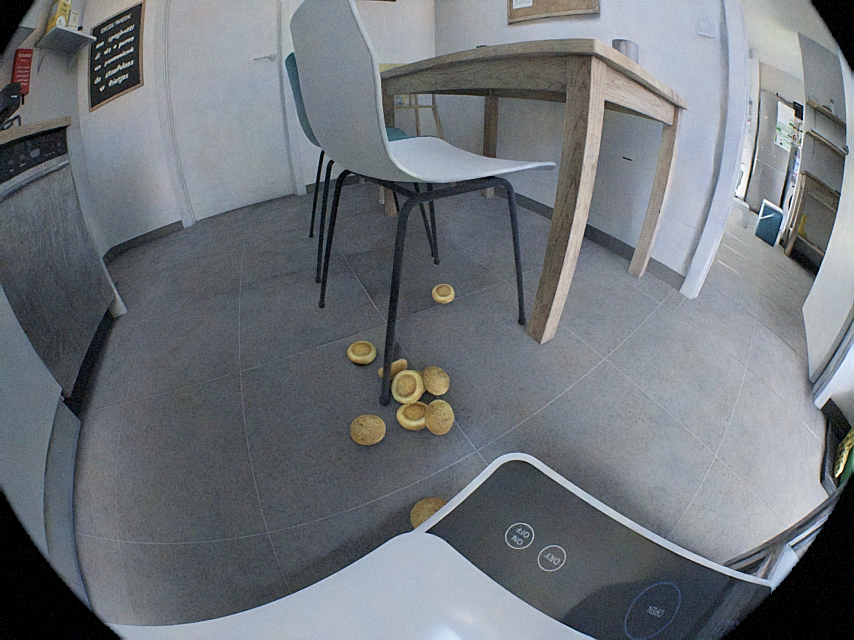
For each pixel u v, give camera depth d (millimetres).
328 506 420
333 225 792
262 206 1877
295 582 273
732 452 348
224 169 1694
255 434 536
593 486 419
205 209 1742
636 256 1016
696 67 560
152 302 934
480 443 542
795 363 445
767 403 399
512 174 1705
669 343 715
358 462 507
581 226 598
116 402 500
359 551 347
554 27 1031
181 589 164
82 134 863
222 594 200
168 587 150
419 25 1749
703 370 596
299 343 793
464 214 1590
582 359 714
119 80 879
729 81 462
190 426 516
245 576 255
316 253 1249
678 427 475
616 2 691
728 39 363
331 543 355
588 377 660
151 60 972
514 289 999
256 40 1349
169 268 1181
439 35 1800
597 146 503
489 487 111
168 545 242
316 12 314
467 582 62
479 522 96
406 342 802
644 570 54
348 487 459
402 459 516
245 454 489
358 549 351
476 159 691
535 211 1619
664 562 52
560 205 591
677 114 664
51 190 373
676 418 498
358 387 672
